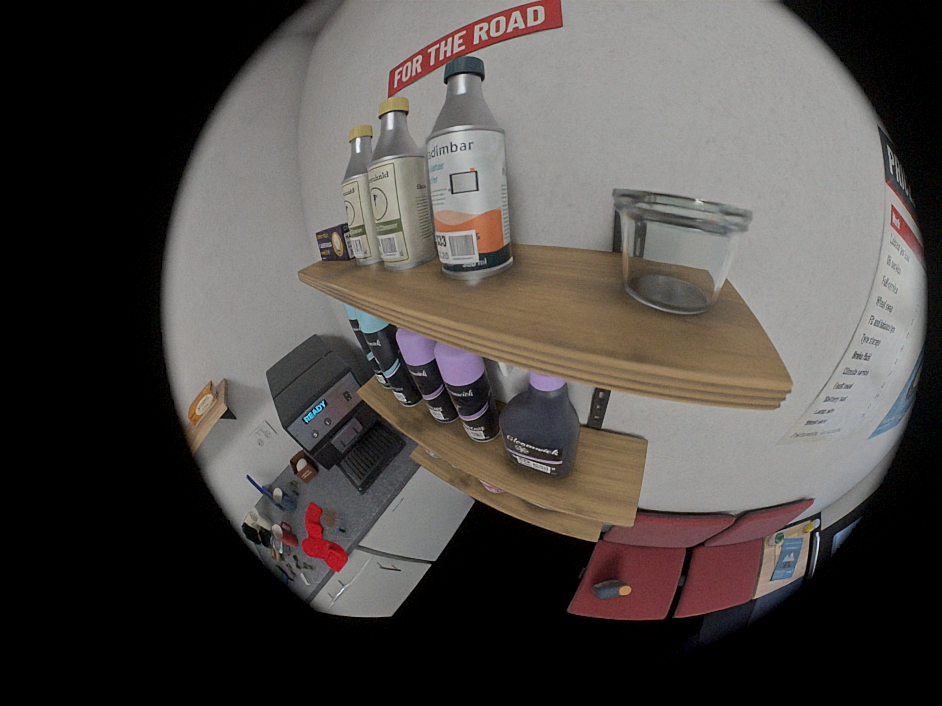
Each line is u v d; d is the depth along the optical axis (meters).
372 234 0.223
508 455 0.310
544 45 0.146
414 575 0.482
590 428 0.370
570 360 0.099
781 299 0.174
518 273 0.176
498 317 0.121
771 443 0.251
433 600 0.417
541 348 0.102
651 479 0.422
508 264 0.186
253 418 0.309
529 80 0.174
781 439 0.236
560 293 0.144
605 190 0.210
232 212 0.215
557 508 0.246
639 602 0.312
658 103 0.147
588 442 0.344
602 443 0.340
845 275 0.112
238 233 0.267
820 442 0.190
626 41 0.119
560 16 0.116
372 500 0.457
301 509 0.272
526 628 0.324
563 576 0.684
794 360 0.188
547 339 0.104
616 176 0.199
